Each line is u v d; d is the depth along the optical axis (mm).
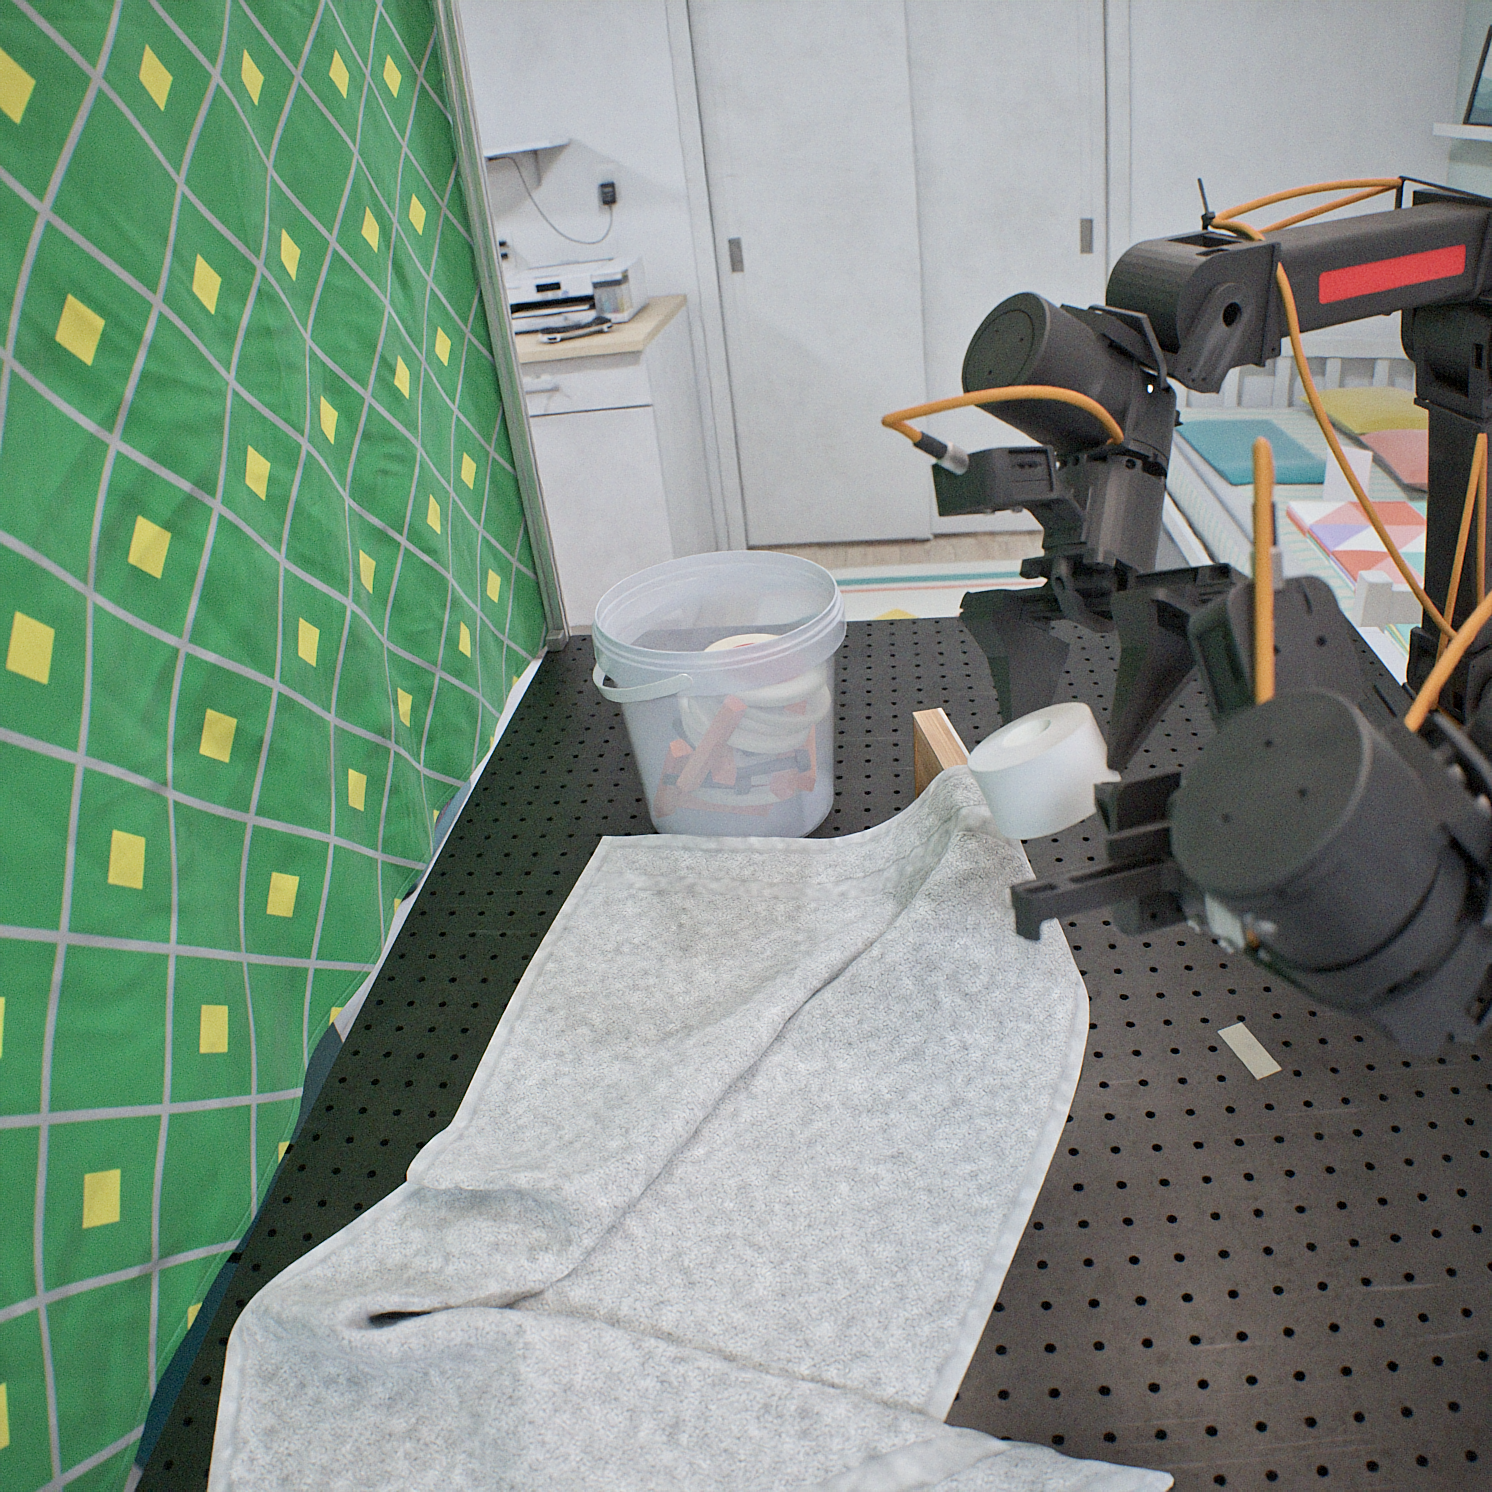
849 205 3152
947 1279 549
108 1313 490
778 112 3018
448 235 987
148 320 550
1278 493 2552
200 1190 571
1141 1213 572
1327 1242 537
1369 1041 651
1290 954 277
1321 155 2883
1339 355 3145
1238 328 501
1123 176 2989
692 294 3325
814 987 728
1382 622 1619
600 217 3212
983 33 2868
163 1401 737
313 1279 570
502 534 1141
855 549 3737
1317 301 522
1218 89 2824
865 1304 542
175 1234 549
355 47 777
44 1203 456
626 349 2732
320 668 759
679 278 3300
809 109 3006
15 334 457
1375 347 3114
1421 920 257
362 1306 501
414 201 915
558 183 3162
